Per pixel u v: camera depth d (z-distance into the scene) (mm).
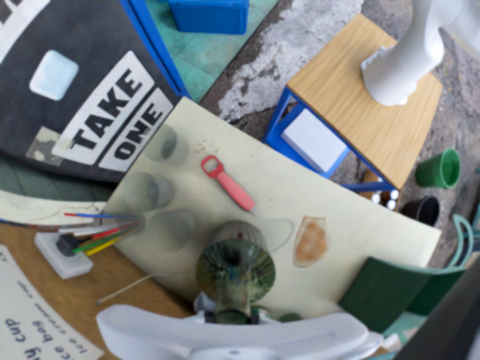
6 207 205
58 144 453
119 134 717
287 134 1040
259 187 433
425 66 355
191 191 428
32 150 364
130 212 397
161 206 409
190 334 68
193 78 1481
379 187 480
